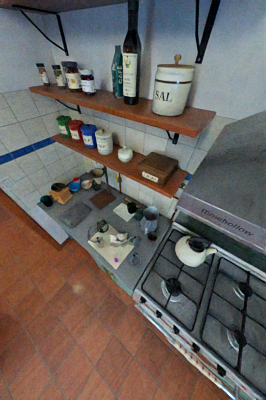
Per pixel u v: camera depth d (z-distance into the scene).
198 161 0.686
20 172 0.983
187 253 0.820
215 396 1.056
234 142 0.352
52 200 1.231
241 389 0.674
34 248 1.811
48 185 1.217
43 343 1.232
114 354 1.193
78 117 1.043
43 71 0.756
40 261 1.701
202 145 0.628
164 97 0.433
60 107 1.000
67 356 1.182
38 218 1.293
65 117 0.953
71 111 1.049
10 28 0.656
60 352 1.196
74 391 1.061
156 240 0.988
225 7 0.374
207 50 0.442
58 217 1.108
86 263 1.695
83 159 1.407
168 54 0.506
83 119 1.022
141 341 1.249
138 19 0.496
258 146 0.277
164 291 0.799
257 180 0.234
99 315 1.366
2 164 0.877
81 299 1.452
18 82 0.763
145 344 1.237
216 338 0.674
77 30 0.651
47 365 1.145
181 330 0.718
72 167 1.342
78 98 0.624
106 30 0.579
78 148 0.900
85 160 1.395
